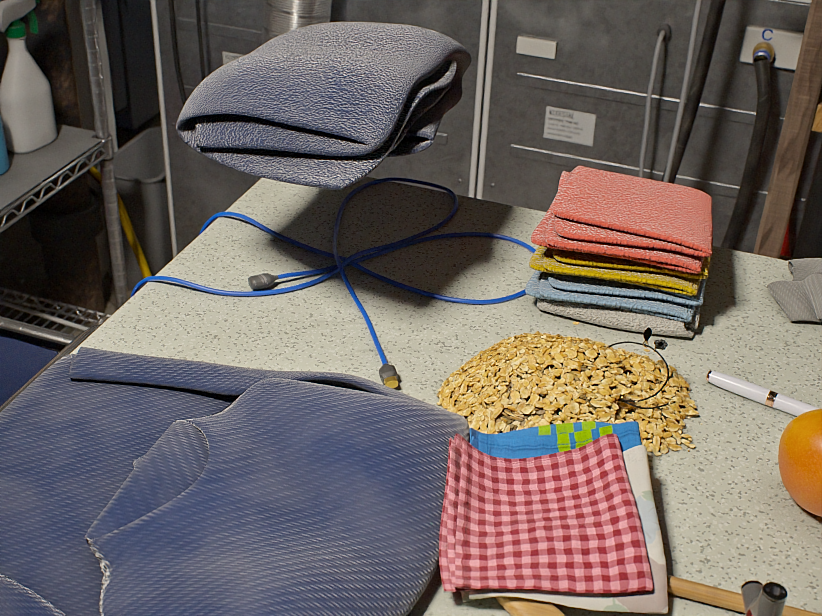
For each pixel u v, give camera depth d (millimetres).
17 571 722
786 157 1681
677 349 968
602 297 982
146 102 3399
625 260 980
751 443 867
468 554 734
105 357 899
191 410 863
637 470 785
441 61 974
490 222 1142
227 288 1022
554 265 981
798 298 1017
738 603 719
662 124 2013
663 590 718
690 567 757
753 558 766
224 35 2229
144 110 3399
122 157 2597
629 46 1964
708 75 1942
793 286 1036
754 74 1914
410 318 992
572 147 2095
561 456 812
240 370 884
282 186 1191
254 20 2192
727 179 2023
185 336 957
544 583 709
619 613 721
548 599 708
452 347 958
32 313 2316
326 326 977
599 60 1995
